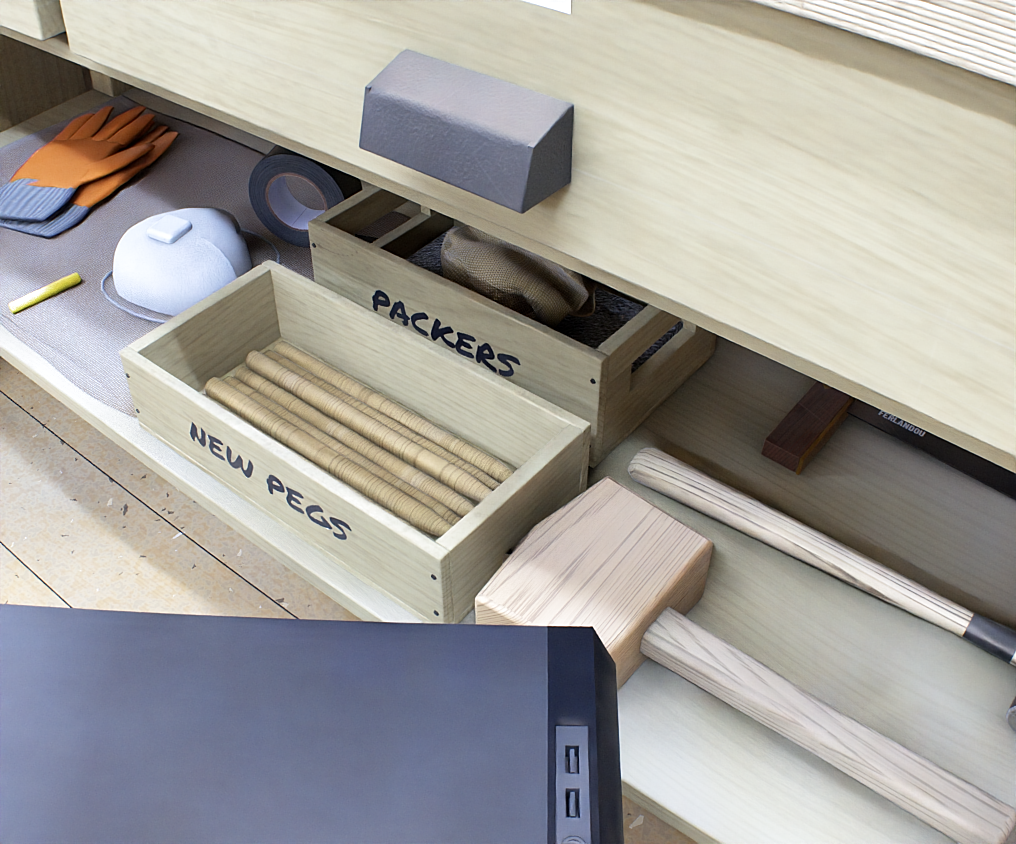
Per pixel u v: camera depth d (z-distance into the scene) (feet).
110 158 3.612
